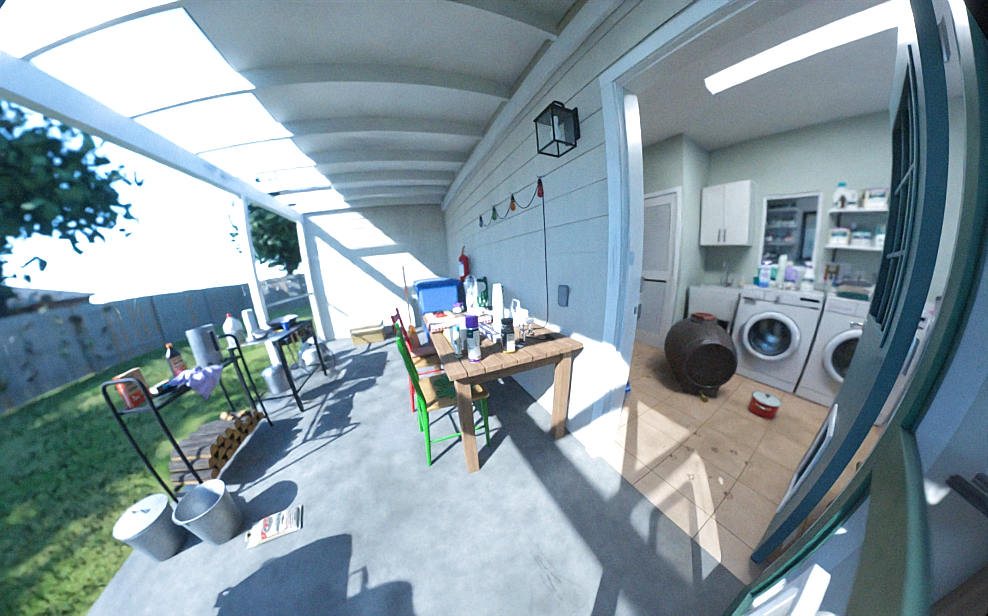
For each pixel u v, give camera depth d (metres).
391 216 3.927
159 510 0.519
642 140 2.062
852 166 0.810
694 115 1.439
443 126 1.759
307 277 3.529
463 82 1.216
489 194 2.126
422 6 0.678
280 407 1.869
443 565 0.734
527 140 1.366
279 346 1.624
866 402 0.265
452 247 3.994
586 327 1.208
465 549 0.801
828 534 0.212
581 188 1.047
